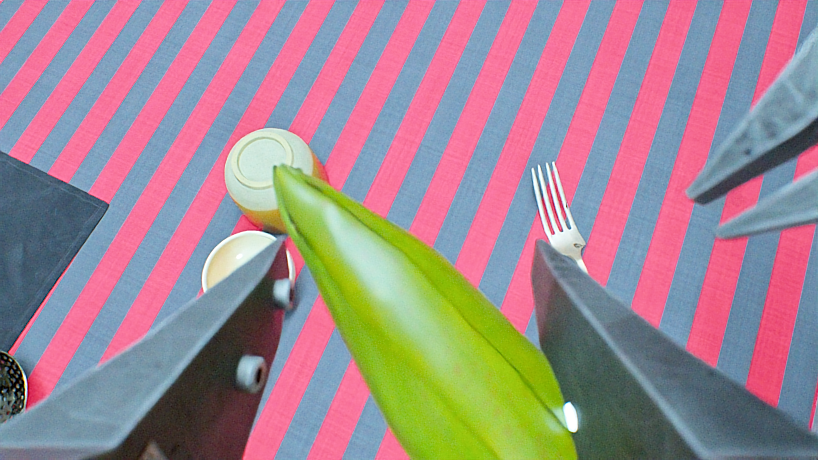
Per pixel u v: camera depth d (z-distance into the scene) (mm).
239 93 490
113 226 454
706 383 68
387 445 387
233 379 86
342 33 505
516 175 449
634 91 469
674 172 443
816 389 384
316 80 490
